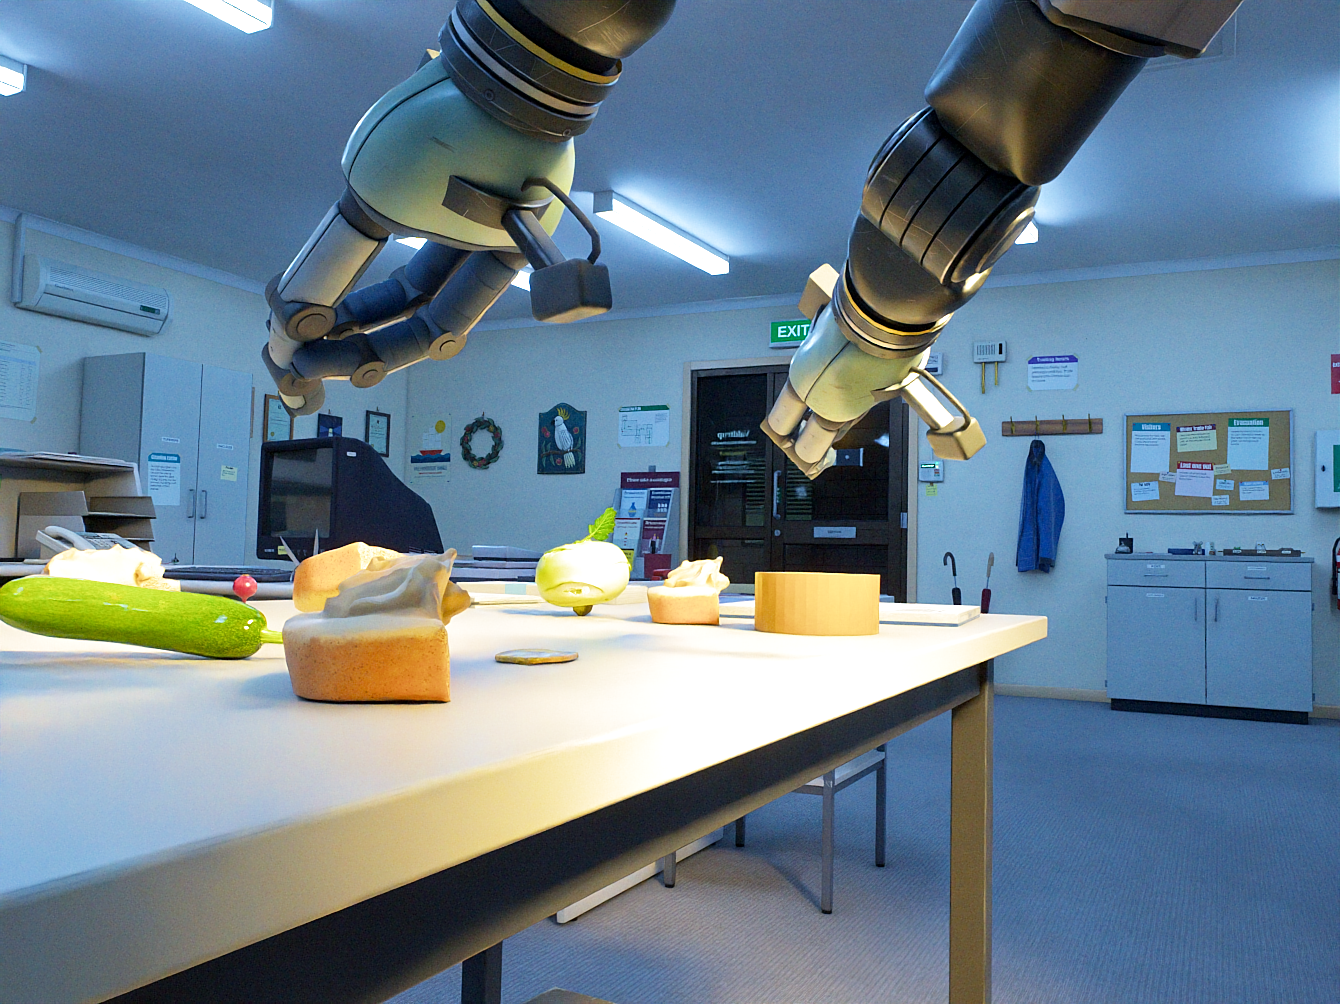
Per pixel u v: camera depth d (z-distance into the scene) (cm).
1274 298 626.8
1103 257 644.9
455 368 874.0
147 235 641.9
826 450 63.1
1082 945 231.3
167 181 546.5
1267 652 580.1
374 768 29.1
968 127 43.2
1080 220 577.1
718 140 477.8
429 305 45.3
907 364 56.8
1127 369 658.4
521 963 214.0
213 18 377.4
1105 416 662.2
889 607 112.5
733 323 771.7
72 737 32.8
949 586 696.3
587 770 34.6
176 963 21.0
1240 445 628.7
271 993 30.4
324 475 335.4
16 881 18.7
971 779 120.4
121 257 661.2
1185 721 576.9
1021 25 39.0
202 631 55.6
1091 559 660.8
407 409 892.5
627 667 57.3
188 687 45.2
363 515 337.2
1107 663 613.5
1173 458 643.5
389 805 26.3
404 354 44.7
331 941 32.5
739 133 469.4
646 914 245.0
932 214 45.2
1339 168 494.6
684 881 270.7
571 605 103.7
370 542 339.9
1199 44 38.8
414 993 198.3
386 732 34.9
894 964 217.9
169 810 23.9
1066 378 673.0
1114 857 302.3
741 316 769.4
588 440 817.1
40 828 22.2
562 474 825.2
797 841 311.8
